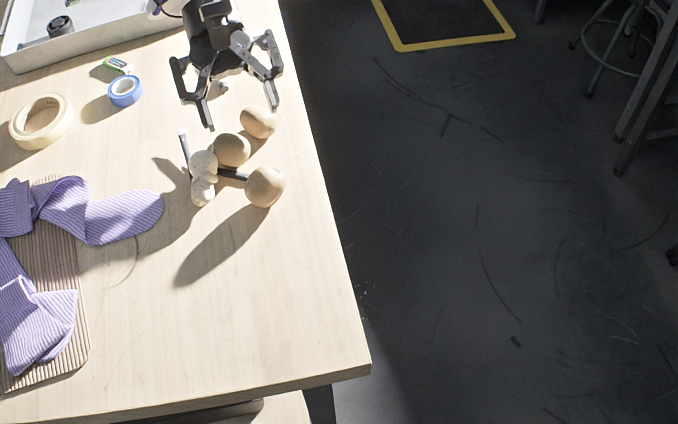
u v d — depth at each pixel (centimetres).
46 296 57.4
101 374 54.1
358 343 56.2
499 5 232.2
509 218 167.4
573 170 177.8
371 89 200.4
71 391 52.9
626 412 130.9
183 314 58.2
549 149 183.2
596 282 153.7
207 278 60.7
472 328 147.3
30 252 62.4
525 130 188.2
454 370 140.7
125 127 74.4
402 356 143.4
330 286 60.0
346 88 200.9
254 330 57.2
